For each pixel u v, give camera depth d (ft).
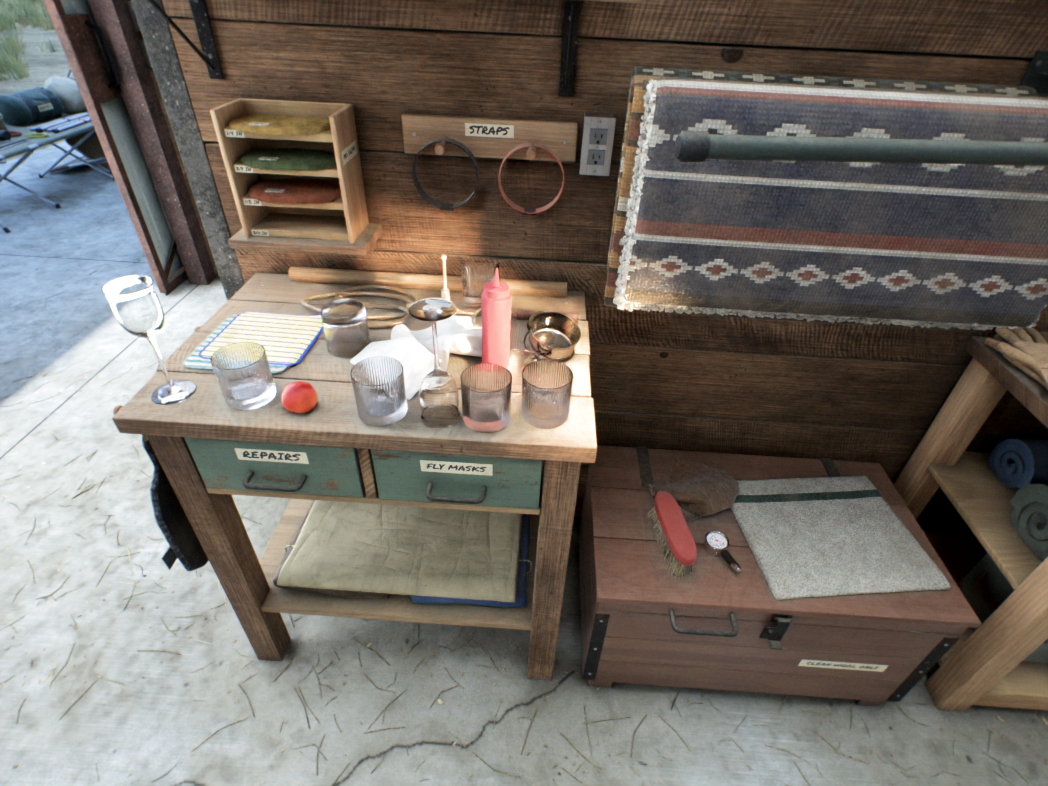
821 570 4.112
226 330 3.793
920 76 3.500
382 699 4.669
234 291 4.680
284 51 3.600
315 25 3.516
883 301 3.067
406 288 4.422
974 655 4.405
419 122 3.758
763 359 4.812
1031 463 4.636
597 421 5.327
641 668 4.522
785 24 3.376
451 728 4.513
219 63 3.646
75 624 5.085
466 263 4.420
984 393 4.553
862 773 4.366
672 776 4.302
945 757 4.478
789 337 4.669
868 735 4.587
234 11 3.484
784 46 3.448
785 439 5.341
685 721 4.620
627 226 3.160
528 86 3.649
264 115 3.755
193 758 4.279
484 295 3.270
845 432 5.250
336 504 5.029
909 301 3.060
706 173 2.718
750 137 2.130
